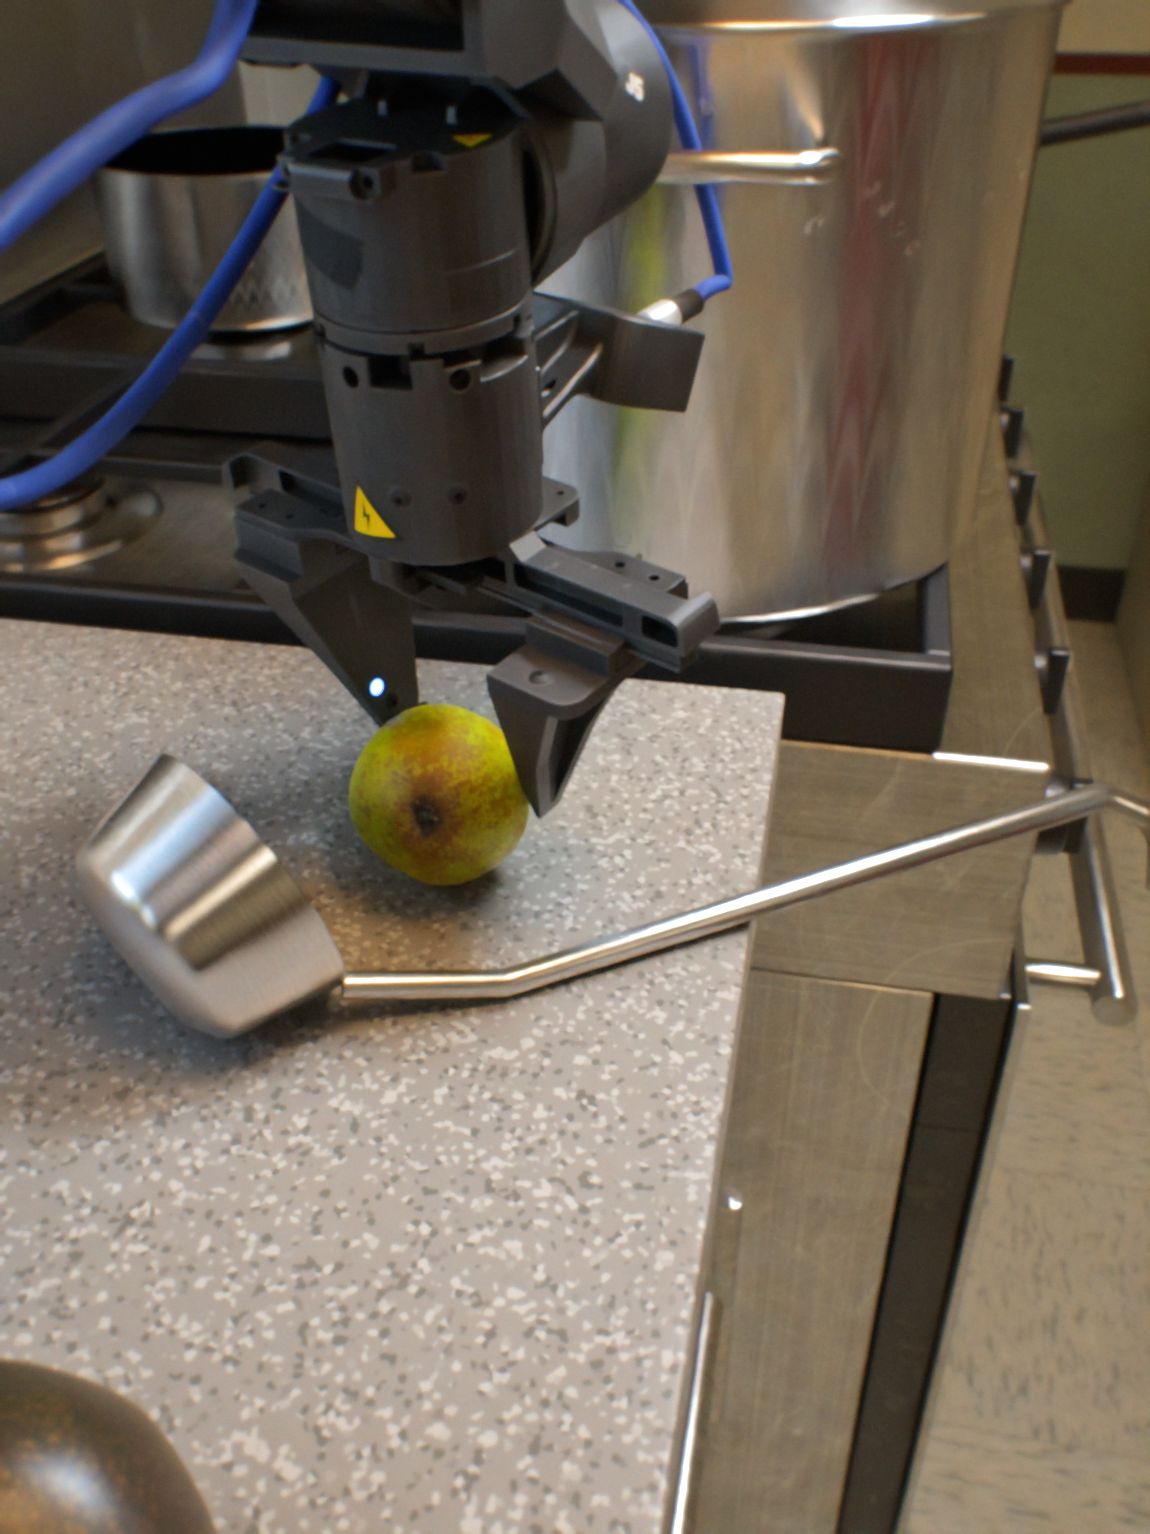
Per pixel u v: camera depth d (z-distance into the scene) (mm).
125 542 748
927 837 459
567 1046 396
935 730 567
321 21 331
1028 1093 1584
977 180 514
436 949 430
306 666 575
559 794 447
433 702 551
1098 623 2505
